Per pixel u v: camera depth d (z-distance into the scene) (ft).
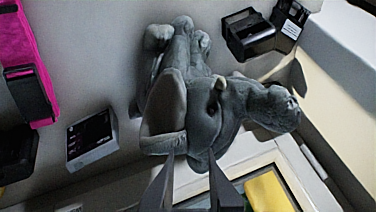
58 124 1.540
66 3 1.189
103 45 1.371
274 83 2.089
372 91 1.408
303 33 1.870
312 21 1.763
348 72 1.541
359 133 1.542
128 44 1.423
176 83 1.081
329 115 1.760
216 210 0.647
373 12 1.811
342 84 1.602
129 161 1.962
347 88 1.570
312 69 1.845
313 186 1.715
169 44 1.357
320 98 1.817
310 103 1.933
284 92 0.868
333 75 1.661
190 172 1.825
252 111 0.968
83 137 1.487
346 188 1.725
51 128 1.538
